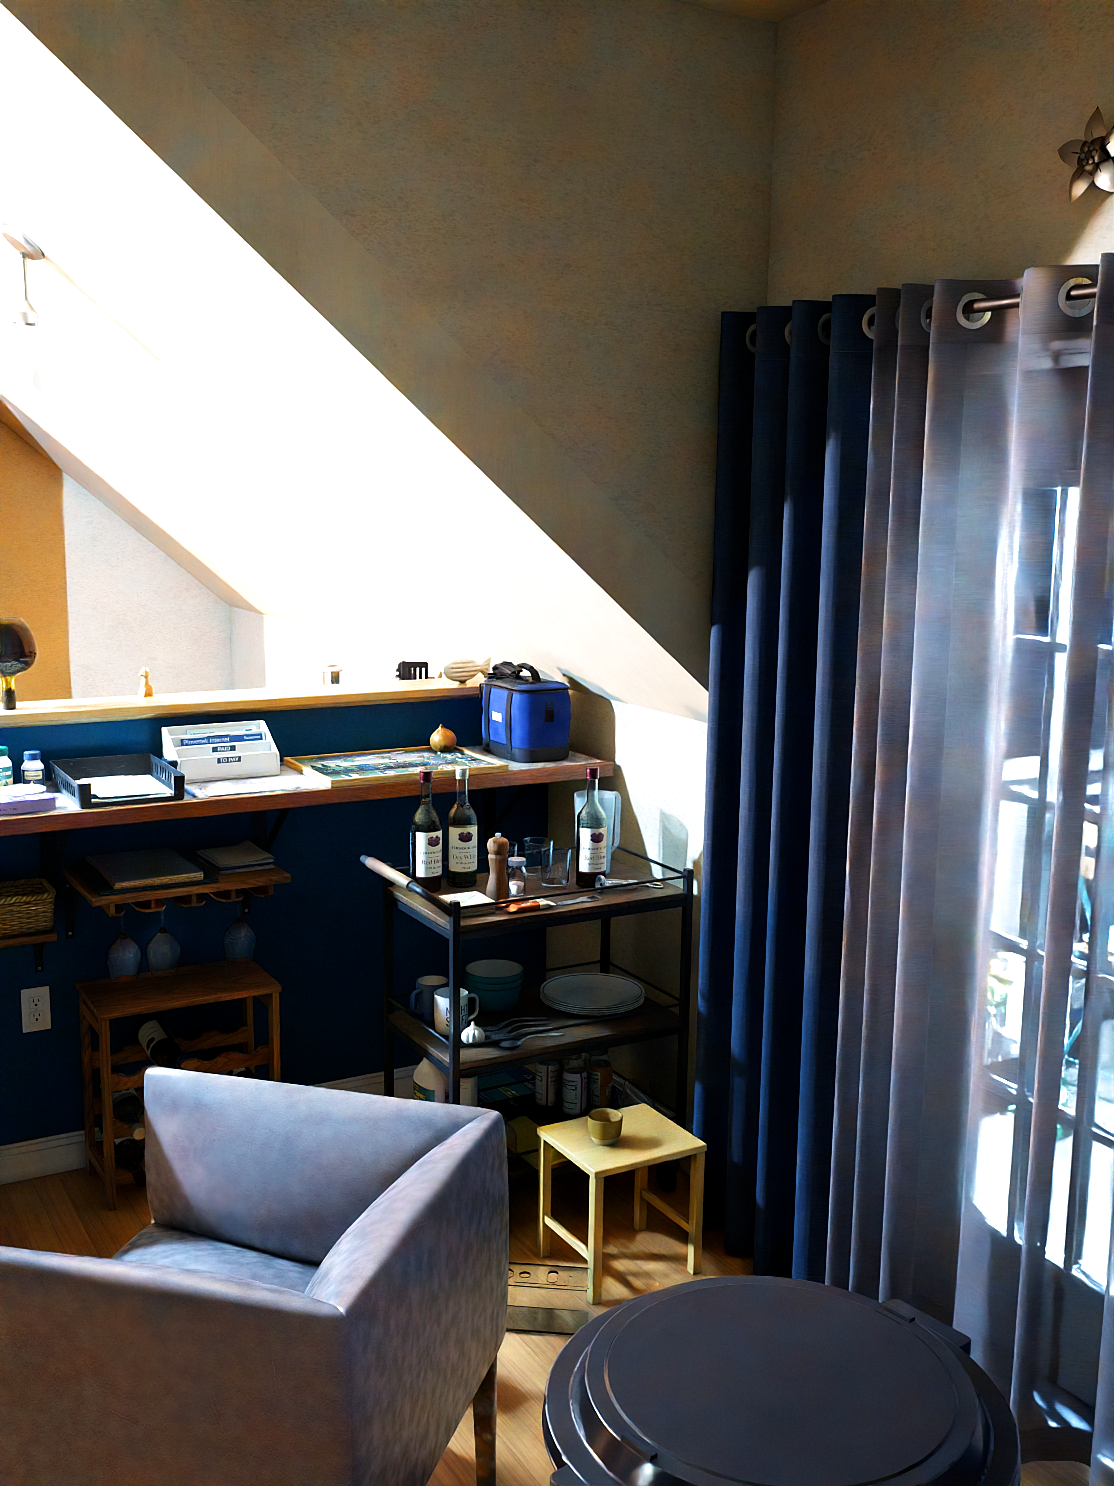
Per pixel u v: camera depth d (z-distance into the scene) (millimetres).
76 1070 3866
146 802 3469
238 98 2732
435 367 3007
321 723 4052
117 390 4515
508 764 3912
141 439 4928
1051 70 2643
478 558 3682
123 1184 3713
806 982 3144
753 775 3273
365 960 4232
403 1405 2089
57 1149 3859
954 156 2857
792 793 3178
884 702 2880
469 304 3022
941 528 2756
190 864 3690
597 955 4266
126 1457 2028
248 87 2738
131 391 4413
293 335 3076
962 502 3037
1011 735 2638
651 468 3299
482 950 4420
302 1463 1950
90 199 3116
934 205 2912
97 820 3393
